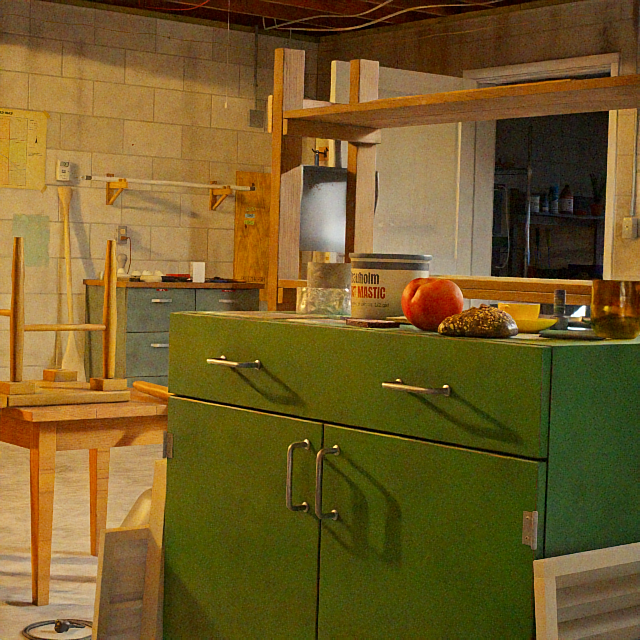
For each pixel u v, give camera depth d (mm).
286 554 2209
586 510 1850
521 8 7437
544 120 10175
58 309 7733
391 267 2373
